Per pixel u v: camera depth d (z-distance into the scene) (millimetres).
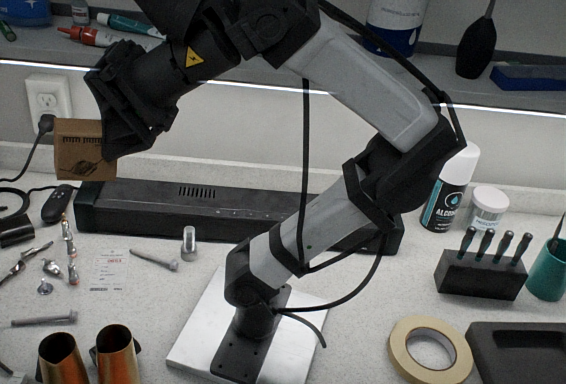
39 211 1021
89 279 907
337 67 551
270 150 1125
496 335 890
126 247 974
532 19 955
